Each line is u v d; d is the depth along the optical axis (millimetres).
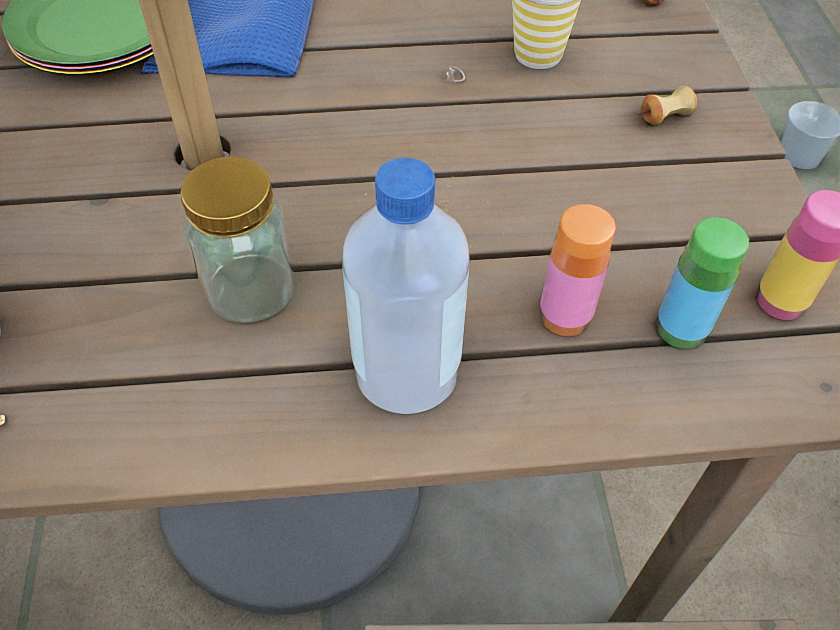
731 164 771
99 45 843
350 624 1219
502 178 756
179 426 600
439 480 588
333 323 657
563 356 640
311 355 638
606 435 600
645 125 803
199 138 739
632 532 1309
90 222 719
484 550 1289
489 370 632
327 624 1220
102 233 711
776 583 1261
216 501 582
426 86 834
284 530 1243
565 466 590
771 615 1231
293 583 1213
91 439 593
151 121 806
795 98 1958
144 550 1283
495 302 671
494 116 808
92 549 1282
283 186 756
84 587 1246
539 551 1289
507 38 887
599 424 605
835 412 613
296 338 648
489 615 1229
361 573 1228
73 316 658
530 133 793
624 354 642
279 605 1202
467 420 606
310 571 1221
